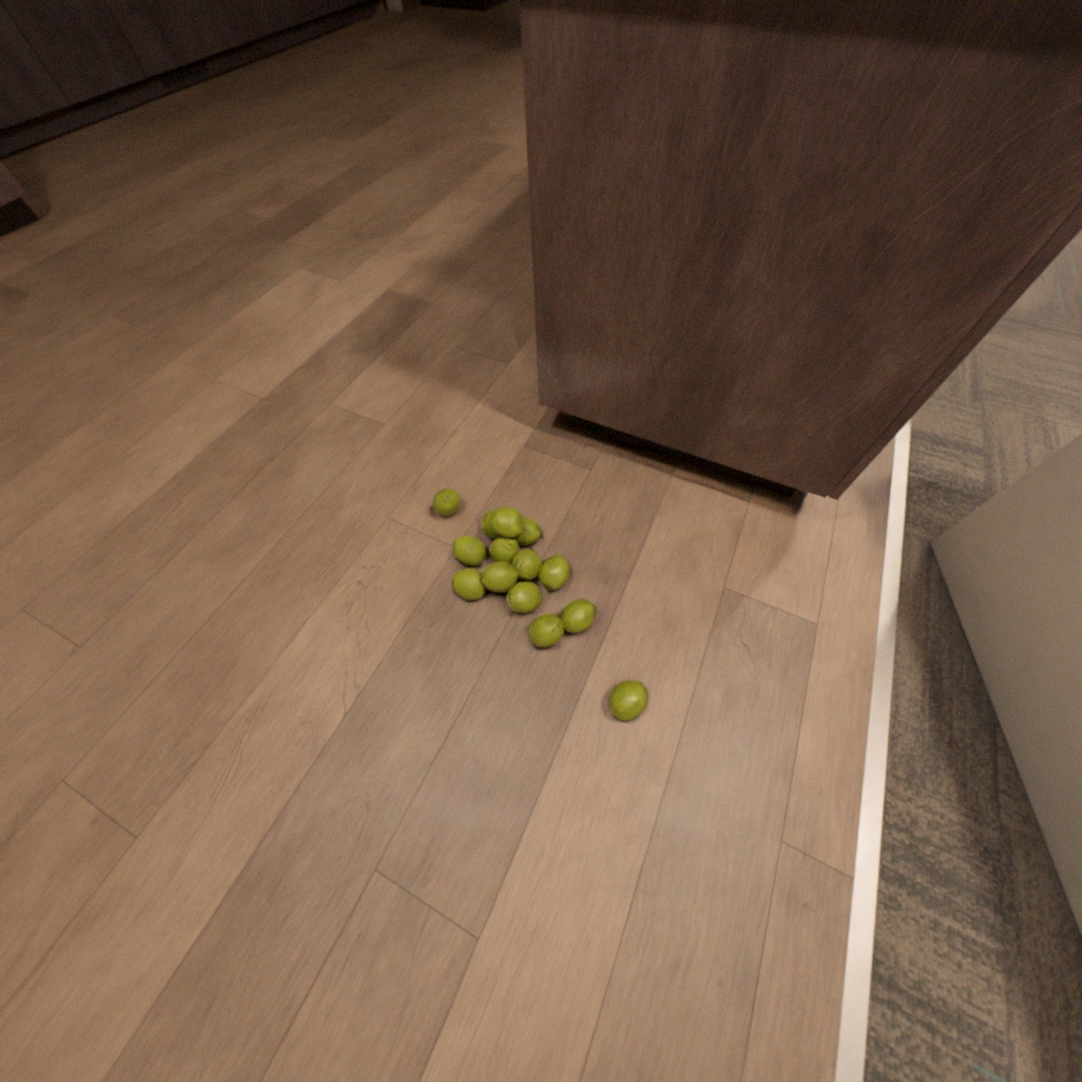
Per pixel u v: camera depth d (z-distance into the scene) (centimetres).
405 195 188.4
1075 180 46.0
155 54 243.8
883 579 93.0
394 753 77.3
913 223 53.9
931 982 61.4
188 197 190.5
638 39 52.0
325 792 74.4
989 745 76.6
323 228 174.6
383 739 78.5
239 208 184.5
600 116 59.2
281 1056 58.7
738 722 79.1
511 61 284.4
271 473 110.4
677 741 77.6
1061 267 152.7
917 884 67.0
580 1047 58.7
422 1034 59.6
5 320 145.8
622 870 68.4
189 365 132.5
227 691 83.2
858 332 65.6
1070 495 69.8
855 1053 58.1
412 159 207.5
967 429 114.6
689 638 87.1
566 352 91.9
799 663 84.3
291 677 84.3
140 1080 57.8
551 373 98.2
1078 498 68.6
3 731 80.1
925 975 61.8
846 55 46.3
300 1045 59.2
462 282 153.4
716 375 81.1
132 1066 58.4
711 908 65.9
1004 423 115.5
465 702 81.5
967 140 47.1
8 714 81.6
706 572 94.5
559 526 101.1
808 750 76.6
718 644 86.4
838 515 101.5
